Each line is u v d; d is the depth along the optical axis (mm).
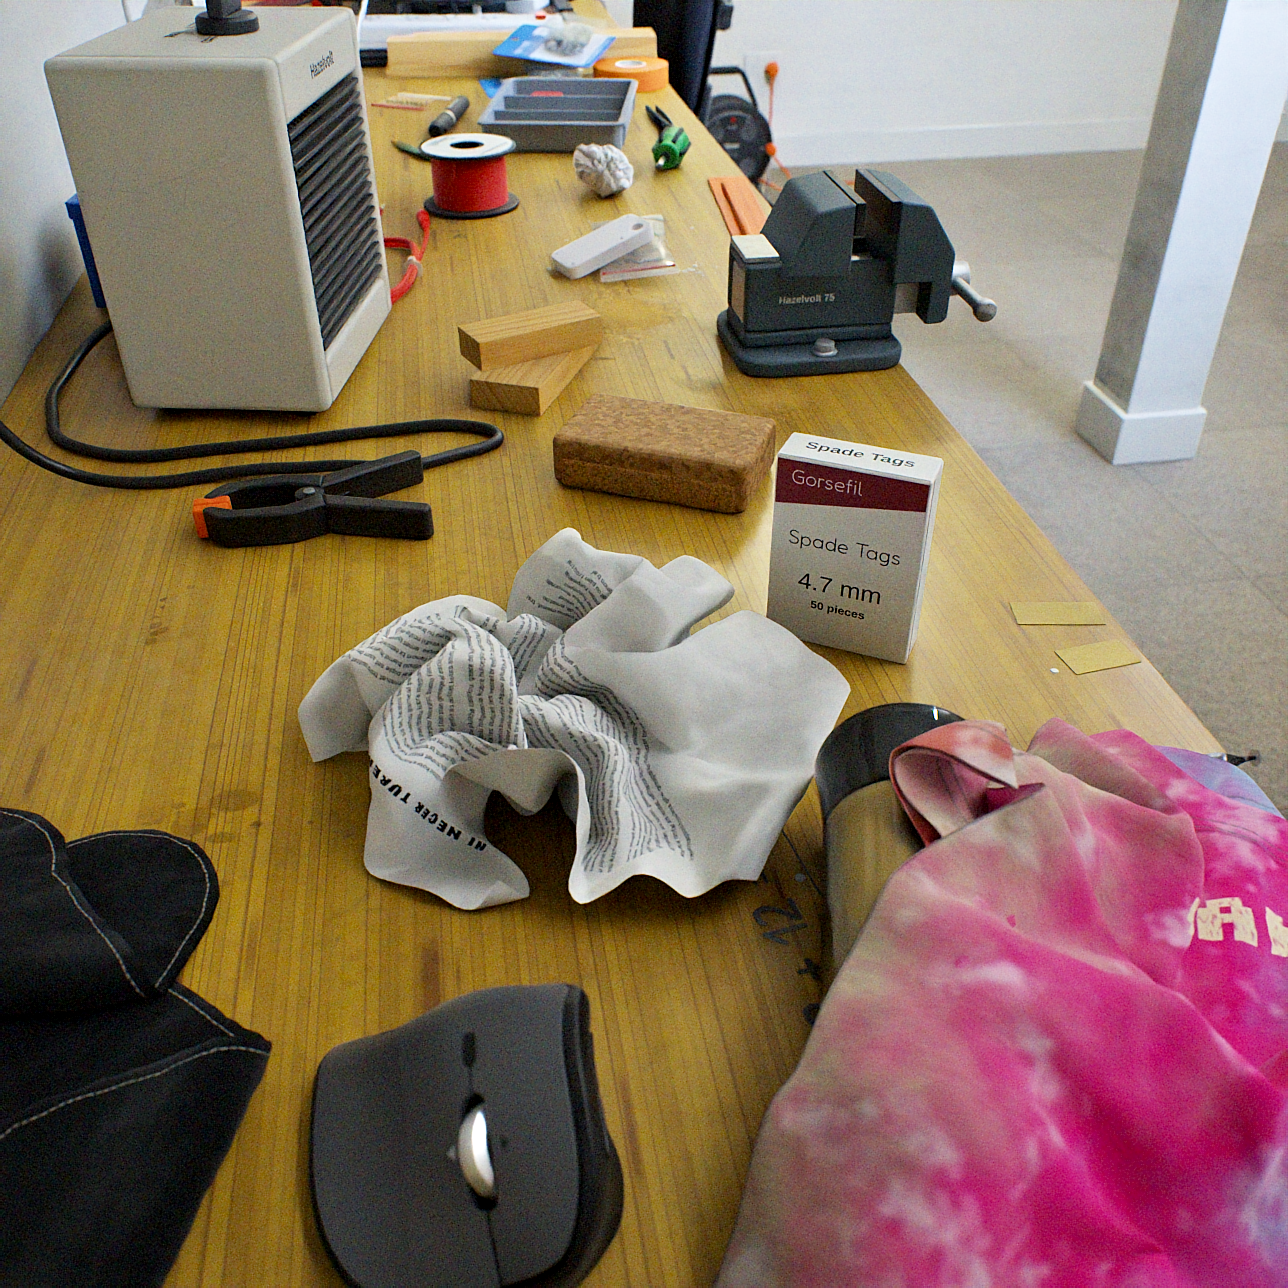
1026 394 2542
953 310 2926
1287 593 1939
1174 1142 313
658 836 453
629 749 492
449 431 729
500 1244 291
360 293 790
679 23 2112
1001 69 3892
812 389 775
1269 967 397
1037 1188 293
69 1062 375
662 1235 333
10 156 829
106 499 665
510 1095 297
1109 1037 314
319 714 479
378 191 1131
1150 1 3846
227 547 624
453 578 599
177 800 473
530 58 1469
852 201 748
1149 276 2128
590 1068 300
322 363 716
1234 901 413
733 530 635
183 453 699
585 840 431
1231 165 1999
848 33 3756
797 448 511
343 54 735
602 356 819
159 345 711
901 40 3793
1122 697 522
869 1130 296
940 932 330
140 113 636
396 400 765
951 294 820
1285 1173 322
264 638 559
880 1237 285
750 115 3450
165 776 484
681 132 1183
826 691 483
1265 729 1670
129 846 447
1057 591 588
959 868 354
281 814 466
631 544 624
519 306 894
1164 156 2049
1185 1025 319
